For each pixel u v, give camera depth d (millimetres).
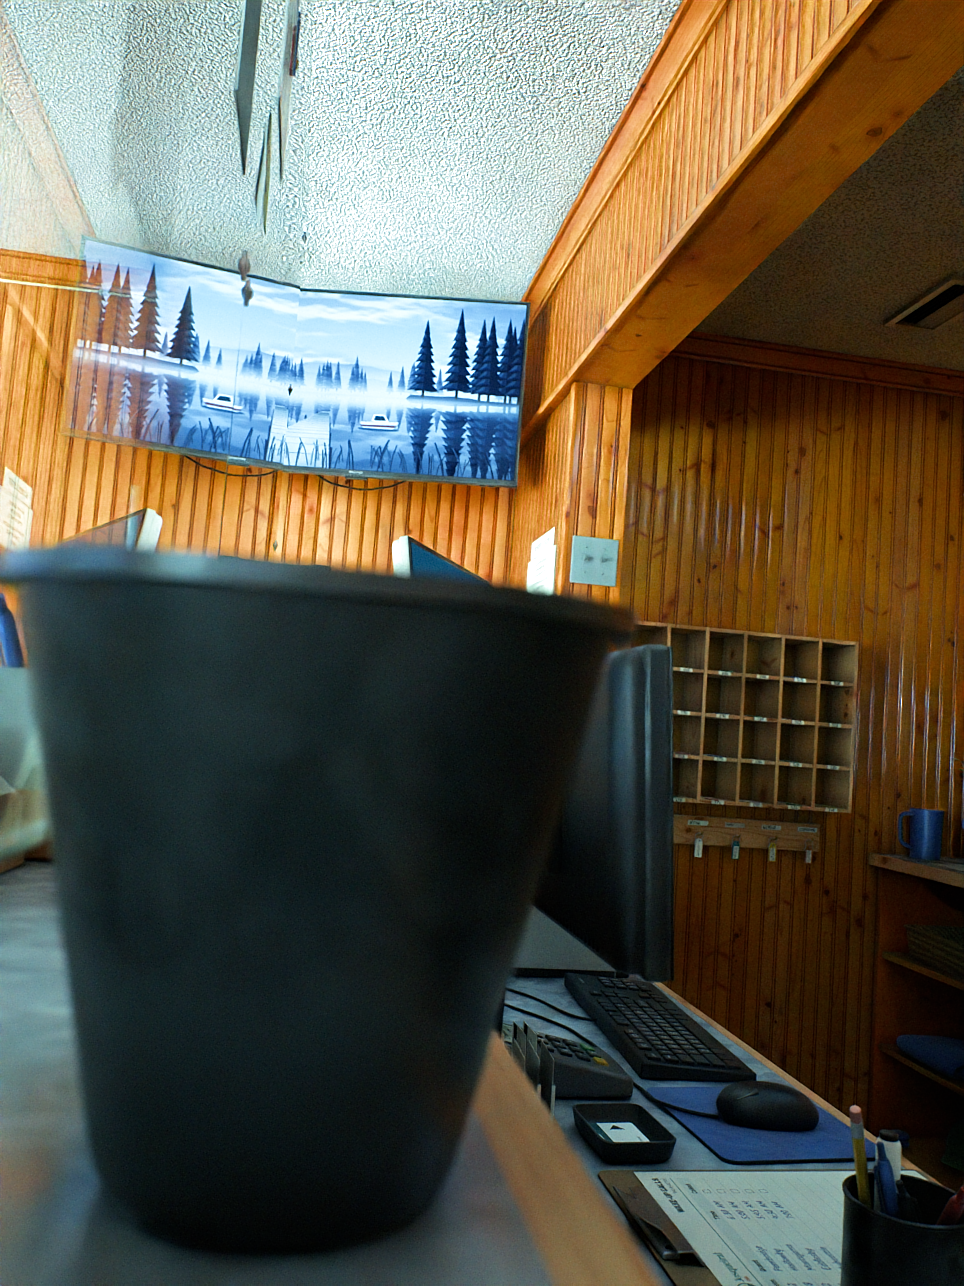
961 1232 651
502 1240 181
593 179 2364
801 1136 1051
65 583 158
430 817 163
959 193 2222
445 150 2310
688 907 2976
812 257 2554
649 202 2045
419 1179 178
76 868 167
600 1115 1047
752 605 3078
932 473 3216
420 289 3049
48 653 163
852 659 2972
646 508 3042
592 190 2393
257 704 156
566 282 2710
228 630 154
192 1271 164
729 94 1663
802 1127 1063
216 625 154
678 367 3092
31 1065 250
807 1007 3017
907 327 2891
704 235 1792
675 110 1931
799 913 3033
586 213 2477
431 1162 179
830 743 3051
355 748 159
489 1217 190
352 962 163
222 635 154
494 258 2815
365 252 2837
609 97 2076
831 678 3080
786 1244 818
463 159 2341
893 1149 674
